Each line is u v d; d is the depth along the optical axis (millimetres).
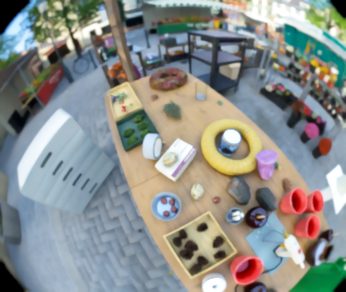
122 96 854
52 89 3420
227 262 339
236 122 618
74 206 1035
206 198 488
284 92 2103
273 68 1938
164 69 967
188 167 566
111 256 919
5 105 1579
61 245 886
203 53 1675
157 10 5788
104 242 1005
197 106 771
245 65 2276
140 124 691
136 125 719
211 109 750
